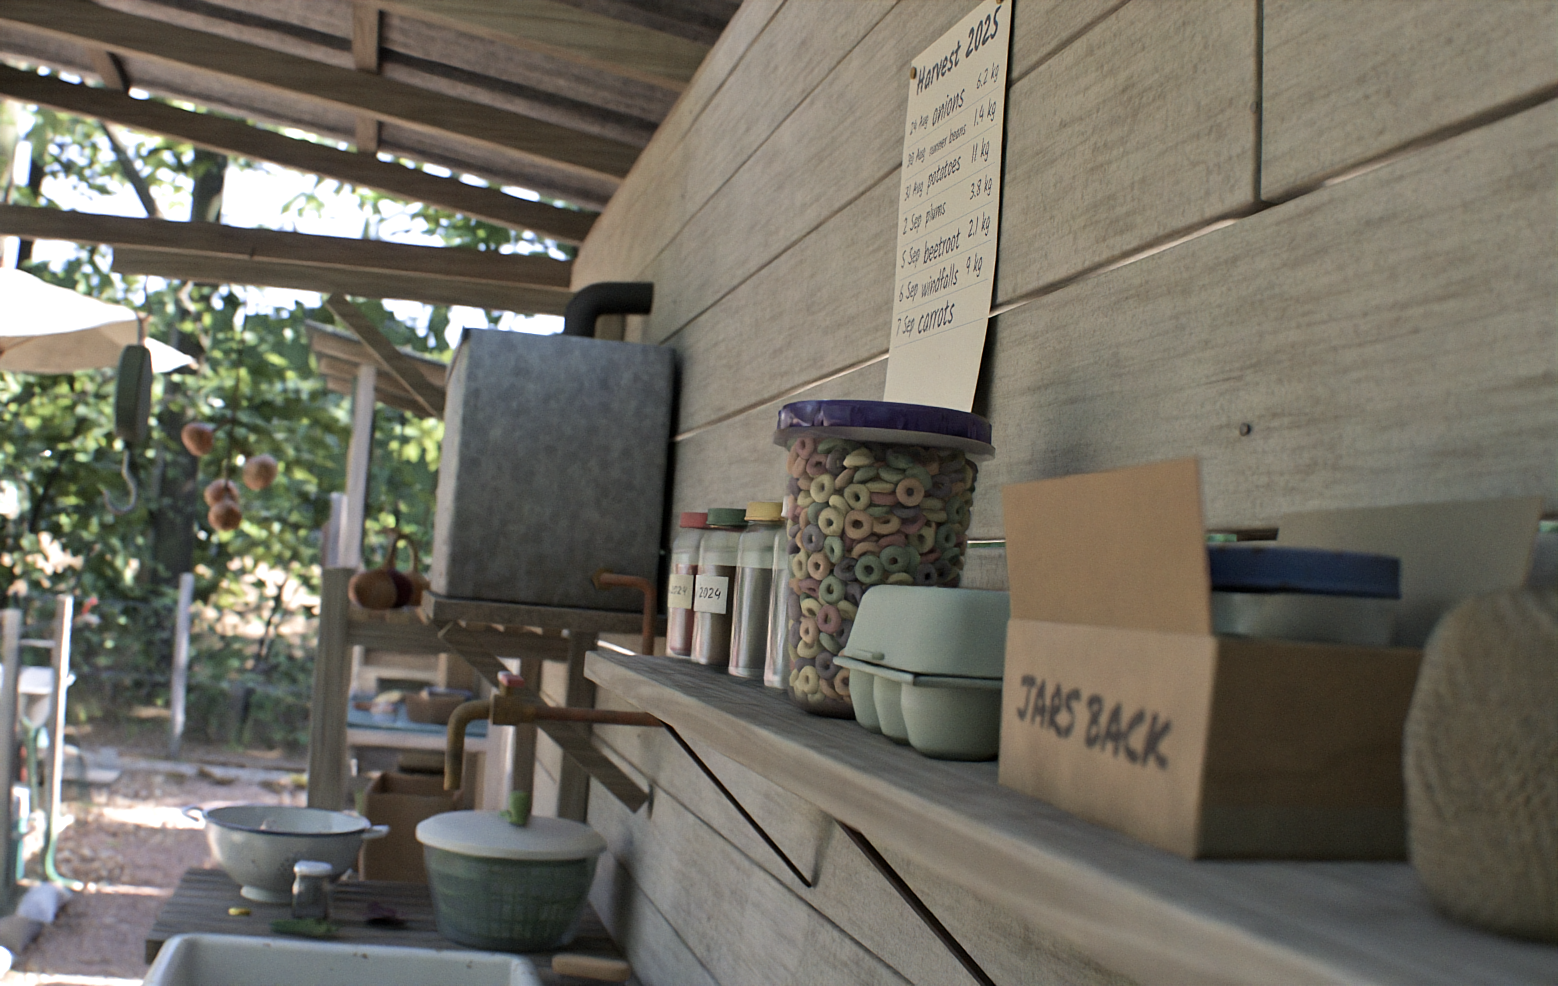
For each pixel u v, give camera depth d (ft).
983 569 3.270
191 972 6.102
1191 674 1.404
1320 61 2.150
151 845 22.512
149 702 35.903
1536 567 1.639
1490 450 1.734
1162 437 2.548
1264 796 1.377
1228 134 2.394
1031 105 3.208
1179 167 2.550
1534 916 1.013
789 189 5.248
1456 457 1.796
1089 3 2.960
